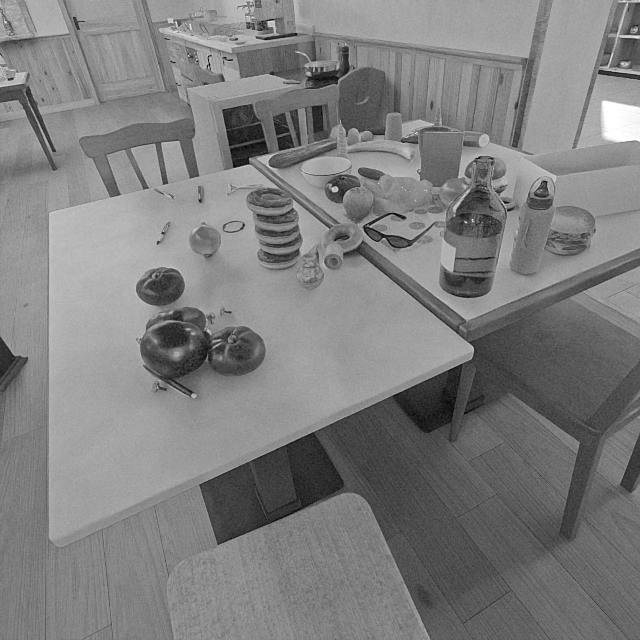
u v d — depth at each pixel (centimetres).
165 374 72.9
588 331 120.8
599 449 99.8
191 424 68.6
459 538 124.2
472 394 153.0
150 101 644.4
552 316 127.0
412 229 110.3
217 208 133.6
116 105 640.9
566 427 103.0
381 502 134.4
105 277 106.3
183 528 132.9
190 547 128.2
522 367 112.2
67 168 422.5
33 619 116.5
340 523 84.3
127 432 68.4
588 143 364.5
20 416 174.1
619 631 104.6
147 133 170.1
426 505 132.5
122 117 576.3
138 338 83.4
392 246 103.8
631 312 194.2
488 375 118.8
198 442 65.8
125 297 98.6
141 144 170.9
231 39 366.9
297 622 72.0
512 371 111.4
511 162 140.7
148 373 78.5
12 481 150.7
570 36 194.4
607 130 386.2
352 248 103.4
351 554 79.7
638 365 81.1
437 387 166.8
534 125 213.2
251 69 345.4
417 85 262.7
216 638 71.1
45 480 150.0
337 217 119.2
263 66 348.1
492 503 131.4
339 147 141.6
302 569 78.3
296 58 356.0
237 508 134.8
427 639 68.9
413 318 84.8
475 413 157.8
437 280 92.0
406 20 255.1
